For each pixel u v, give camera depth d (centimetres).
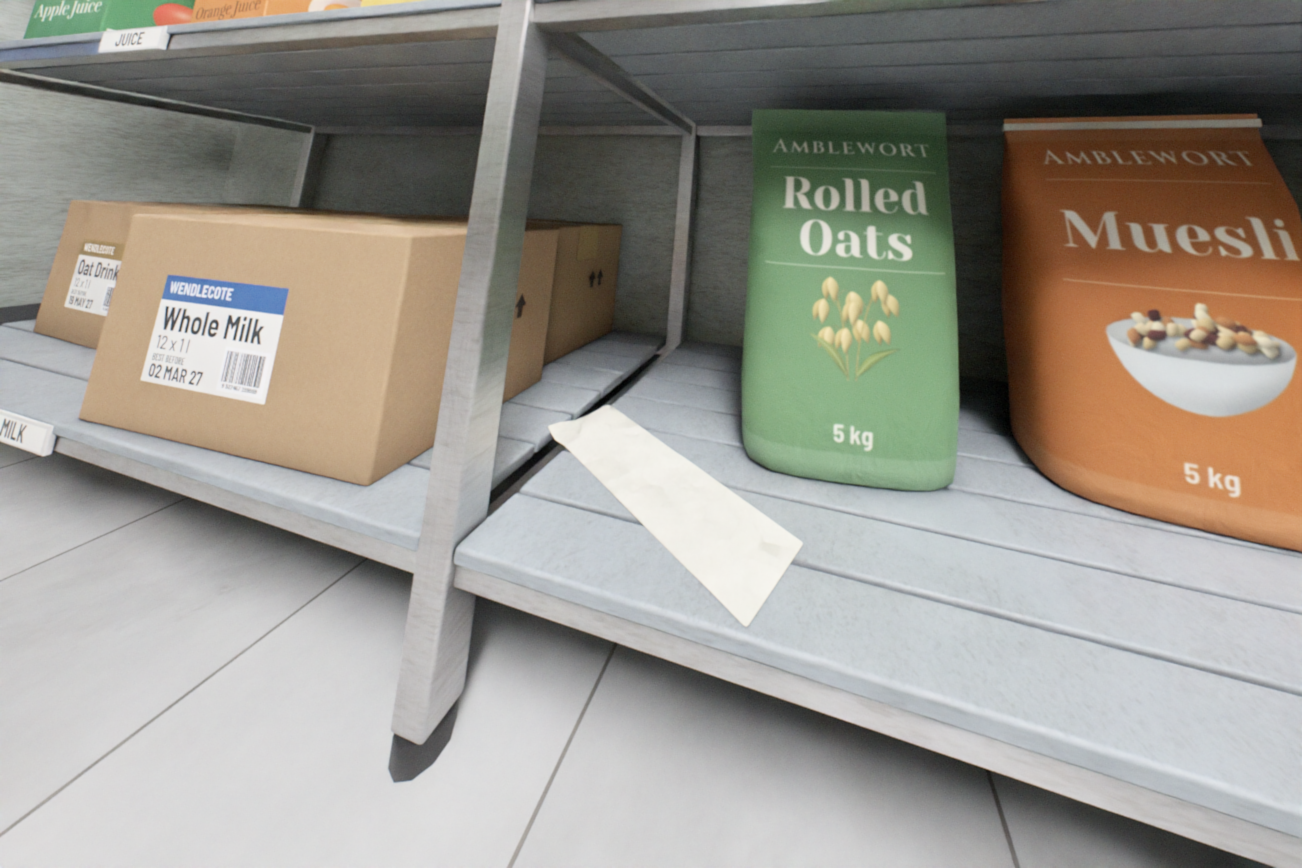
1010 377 41.0
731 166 72.3
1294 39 29.9
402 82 53.6
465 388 26.0
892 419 32.2
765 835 21.6
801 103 53.7
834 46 35.5
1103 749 16.7
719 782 23.5
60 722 24.6
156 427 33.8
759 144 41.3
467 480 25.7
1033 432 35.9
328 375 31.3
